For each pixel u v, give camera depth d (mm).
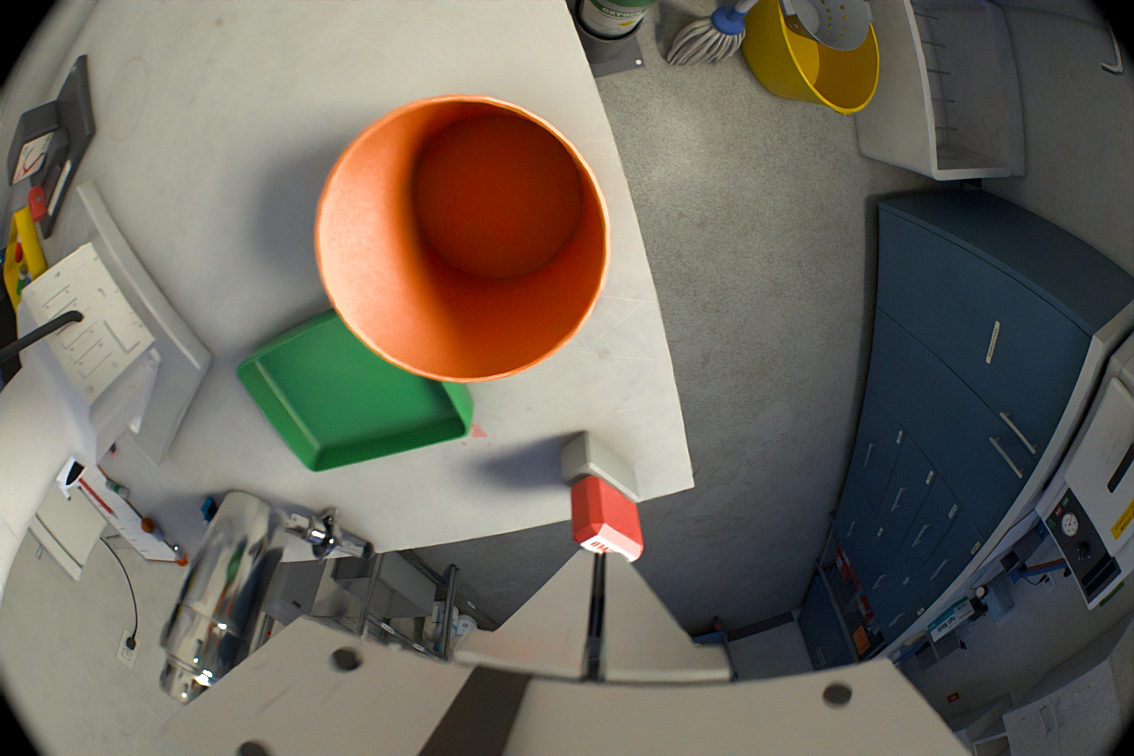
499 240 177
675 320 1211
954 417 789
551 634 88
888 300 1003
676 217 1024
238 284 177
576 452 243
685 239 1062
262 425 238
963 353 708
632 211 176
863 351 1308
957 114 661
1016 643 735
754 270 1119
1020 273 444
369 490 280
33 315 68
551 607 102
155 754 317
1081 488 310
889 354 1077
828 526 2027
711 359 1300
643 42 741
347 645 63
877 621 1344
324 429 238
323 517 293
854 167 911
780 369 1338
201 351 192
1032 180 532
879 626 1321
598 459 239
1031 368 468
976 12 311
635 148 911
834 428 1537
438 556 1920
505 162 156
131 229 137
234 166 138
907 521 1099
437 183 158
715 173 950
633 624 95
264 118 128
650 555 1990
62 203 95
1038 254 455
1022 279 442
